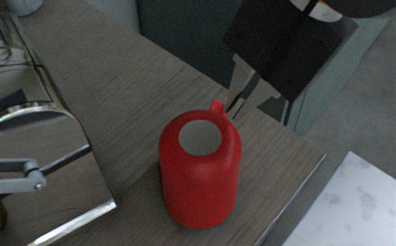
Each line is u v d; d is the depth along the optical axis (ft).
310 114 4.789
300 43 1.262
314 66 1.266
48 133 1.432
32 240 1.823
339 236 1.928
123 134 2.283
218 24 3.808
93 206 1.909
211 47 4.098
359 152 5.453
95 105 2.393
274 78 1.380
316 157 2.184
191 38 4.221
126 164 2.182
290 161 2.175
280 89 1.384
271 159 2.184
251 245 1.937
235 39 1.408
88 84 2.479
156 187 2.108
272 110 4.087
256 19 1.321
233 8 3.542
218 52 4.076
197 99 2.404
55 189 1.670
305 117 4.654
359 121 5.725
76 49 2.638
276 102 3.967
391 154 5.423
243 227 1.984
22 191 1.479
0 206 1.549
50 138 1.455
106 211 1.958
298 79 1.323
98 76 2.511
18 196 1.570
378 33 6.172
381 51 6.455
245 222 1.998
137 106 2.384
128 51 2.617
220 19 3.745
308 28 1.222
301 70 1.302
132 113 2.358
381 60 6.349
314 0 1.130
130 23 4.601
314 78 1.332
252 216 2.014
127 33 2.705
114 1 4.210
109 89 2.455
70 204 1.798
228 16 3.649
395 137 5.568
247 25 1.353
